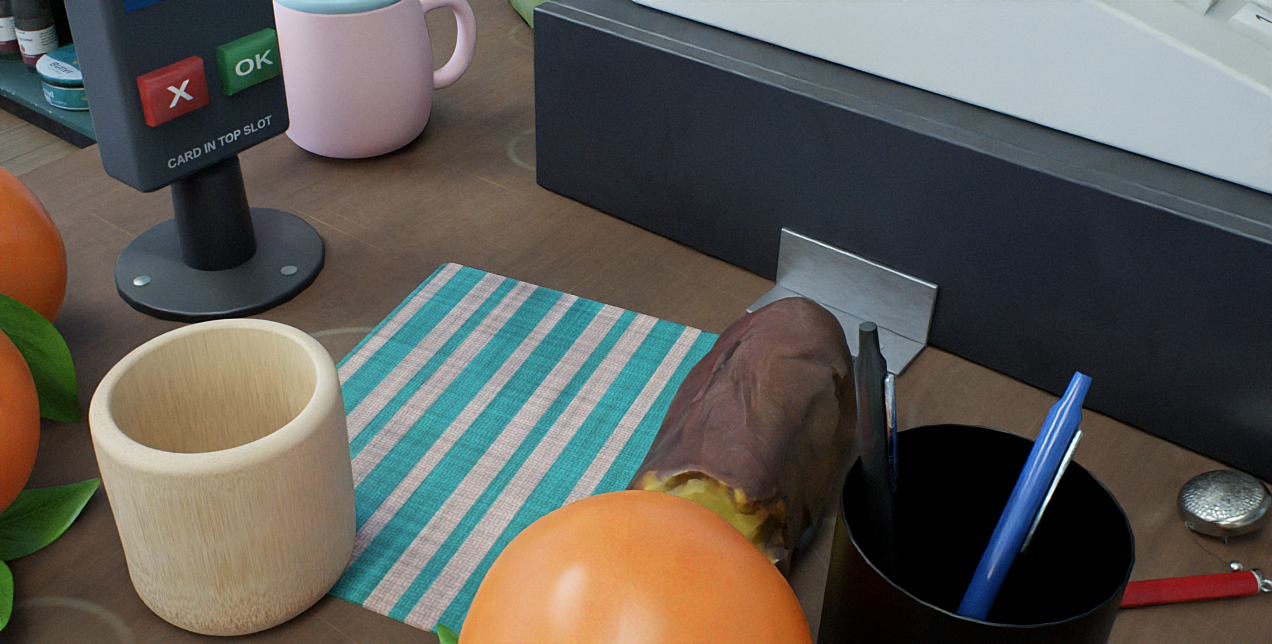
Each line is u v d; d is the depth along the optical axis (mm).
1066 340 543
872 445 363
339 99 686
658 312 607
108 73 533
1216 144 503
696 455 440
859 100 562
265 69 581
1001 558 373
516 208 684
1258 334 491
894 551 384
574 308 605
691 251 653
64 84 2527
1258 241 475
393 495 498
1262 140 492
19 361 448
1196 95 499
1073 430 370
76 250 640
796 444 463
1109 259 514
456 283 621
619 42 619
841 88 572
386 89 692
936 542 416
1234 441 517
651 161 641
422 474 508
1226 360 503
